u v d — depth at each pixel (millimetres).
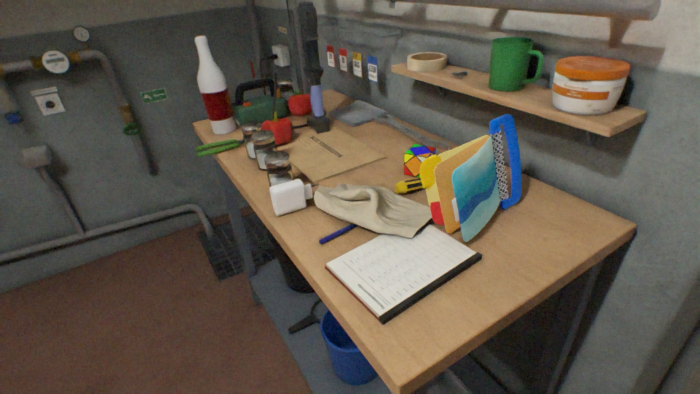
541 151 826
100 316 1754
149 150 2027
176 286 1890
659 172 644
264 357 1515
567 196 778
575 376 953
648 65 607
